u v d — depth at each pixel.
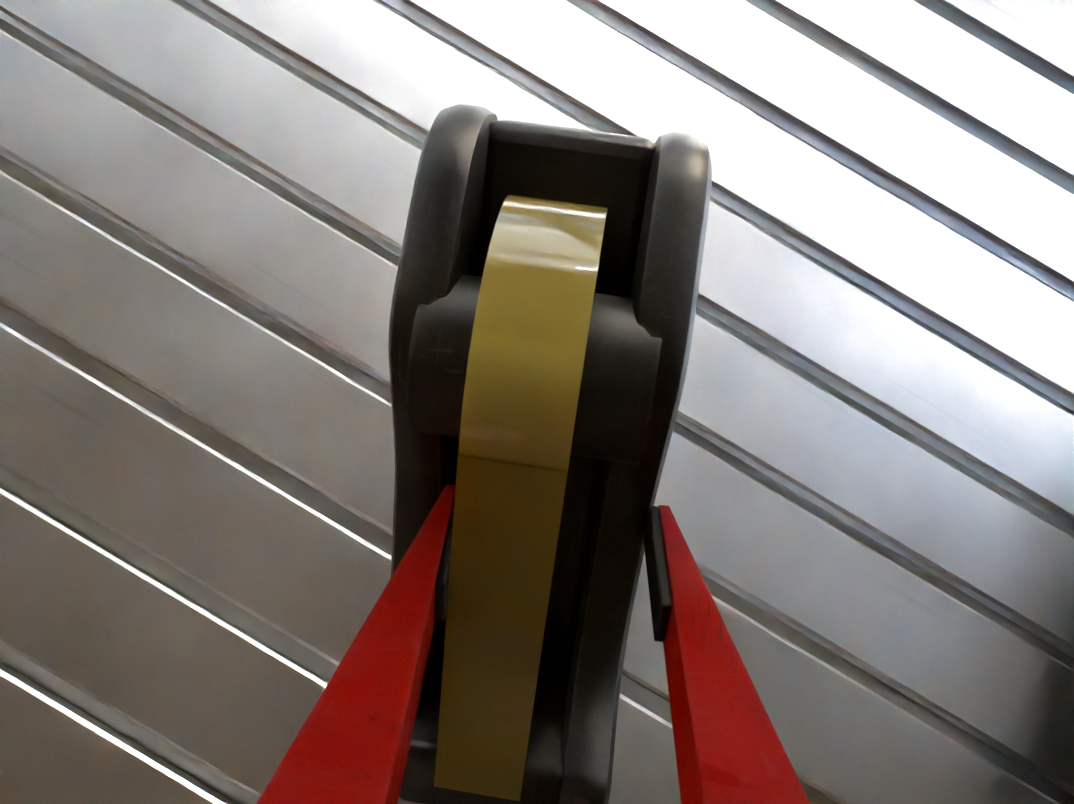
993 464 0.421
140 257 0.390
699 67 0.456
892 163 0.454
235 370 0.384
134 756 0.343
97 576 0.357
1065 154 0.470
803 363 0.426
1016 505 0.418
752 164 0.443
